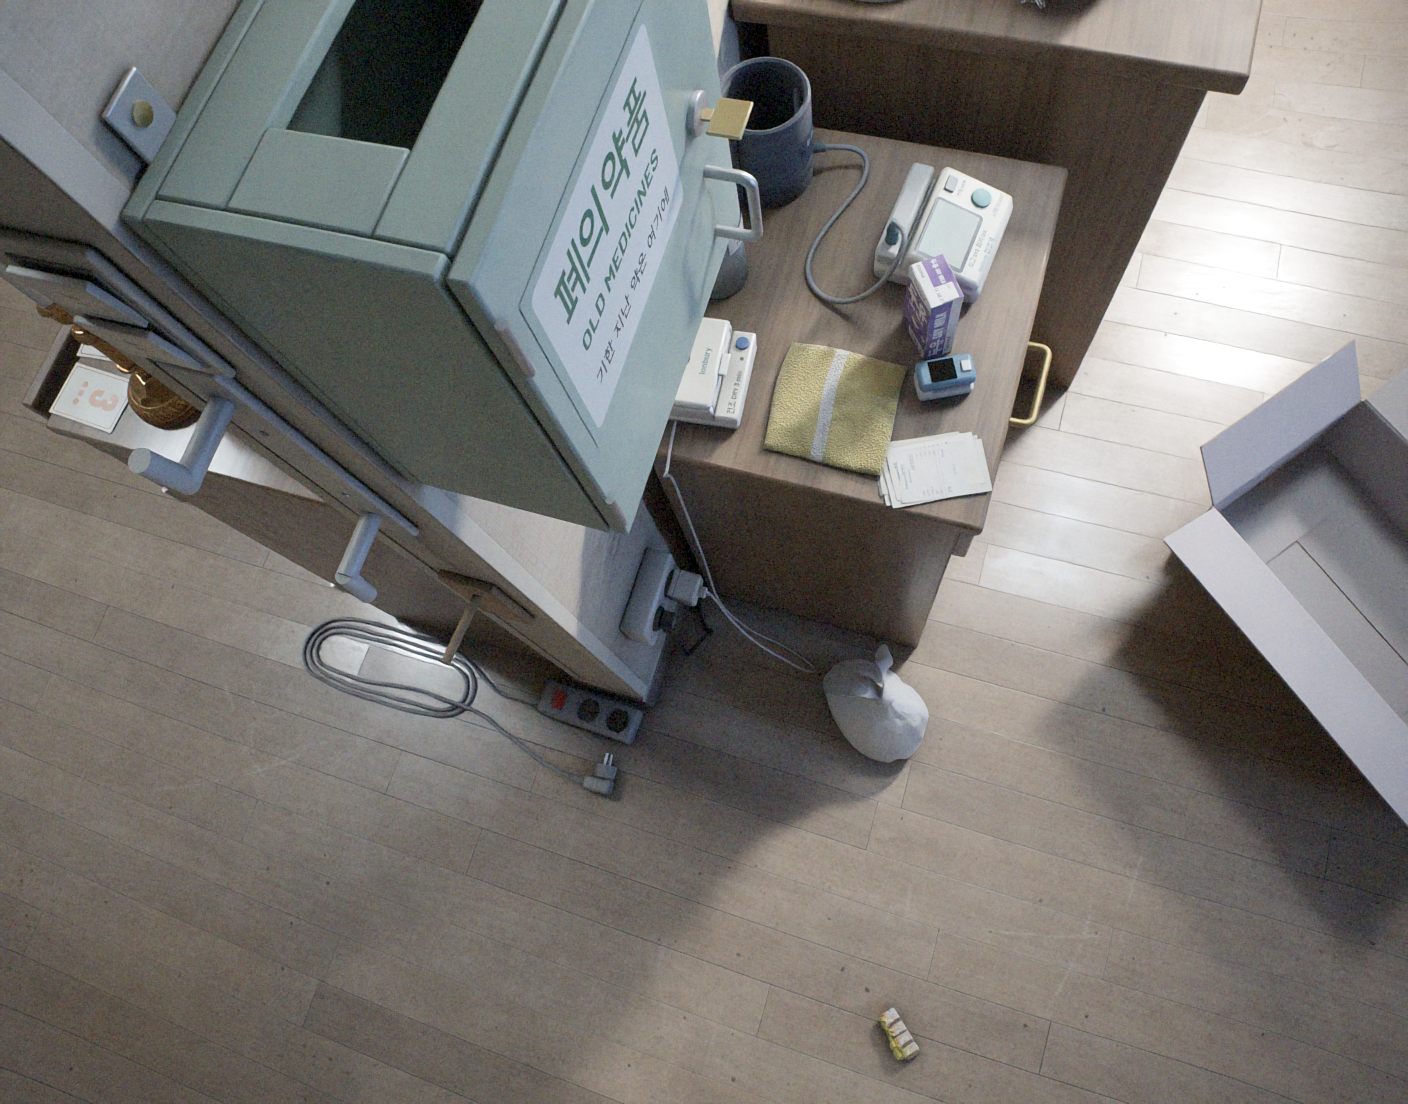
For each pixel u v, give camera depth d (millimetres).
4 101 345
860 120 1228
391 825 1601
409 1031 1496
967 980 1412
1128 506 1596
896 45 1098
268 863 1610
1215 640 1511
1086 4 1024
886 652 1396
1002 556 1599
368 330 439
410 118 564
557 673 1642
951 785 1499
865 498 1011
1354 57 1802
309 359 502
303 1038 1514
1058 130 1142
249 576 1782
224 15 431
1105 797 1463
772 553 1309
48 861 1664
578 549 1072
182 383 573
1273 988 1350
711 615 1636
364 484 711
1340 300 1655
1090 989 1385
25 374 2009
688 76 538
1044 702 1518
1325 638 1331
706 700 1592
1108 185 1199
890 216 1055
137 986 1575
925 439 1020
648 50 474
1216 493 1409
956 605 1584
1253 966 1362
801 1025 1424
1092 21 1016
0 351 2039
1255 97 1804
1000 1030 1385
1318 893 1379
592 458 541
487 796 1594
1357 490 1542
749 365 1050
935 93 1148
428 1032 1492
